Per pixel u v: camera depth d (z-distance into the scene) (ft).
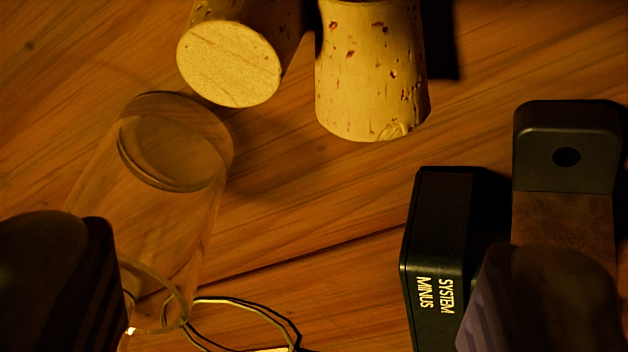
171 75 0.492
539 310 0.176
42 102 0.538
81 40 0.477
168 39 0.465
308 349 0.808
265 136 0.527
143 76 0.497
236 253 0.665
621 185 0.500
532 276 0.185
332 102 0.397
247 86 0.361
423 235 0.470
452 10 0.408
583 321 0.171
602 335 0.170
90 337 0.182
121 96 0.518
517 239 0.451
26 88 0.528
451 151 0.505
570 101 0.446
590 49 0.409
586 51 0.411
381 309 0.704
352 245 0.627
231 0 0.341
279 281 0.693
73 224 0.189
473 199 0.505
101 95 0.520
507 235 0.486
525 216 0.464
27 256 0.173
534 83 0.440
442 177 0.506
